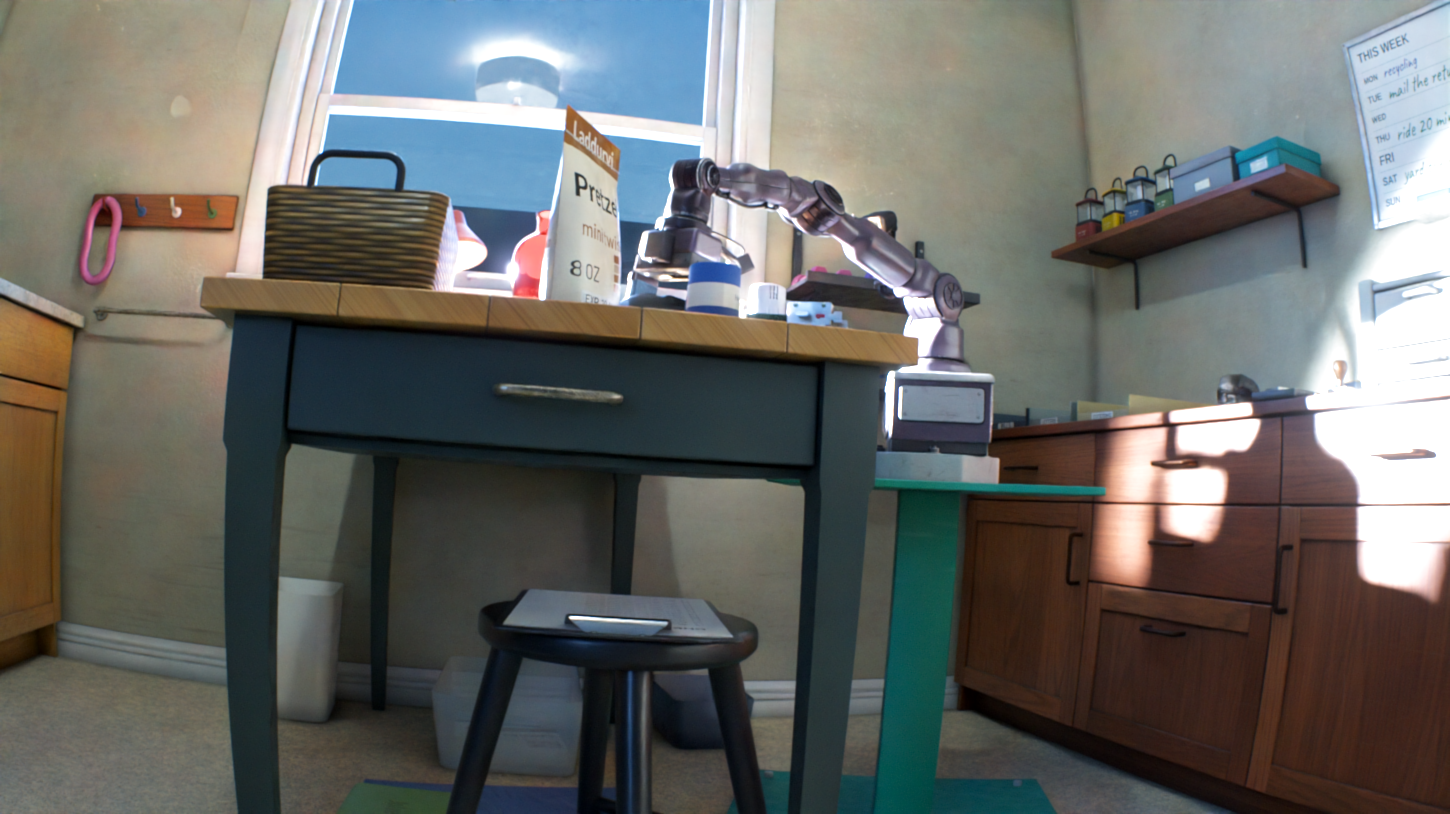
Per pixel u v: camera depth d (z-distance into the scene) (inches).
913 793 58.95
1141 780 68.90
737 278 39.18
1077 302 108.02
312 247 33.48
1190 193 79.93
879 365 37.90
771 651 96.80
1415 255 58.57
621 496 90.30
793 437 37.55
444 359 34.71
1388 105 59.63
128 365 83.51
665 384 36.54
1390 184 60.65
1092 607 76.83
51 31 81.83
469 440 34.75
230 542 32.26
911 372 59.44
